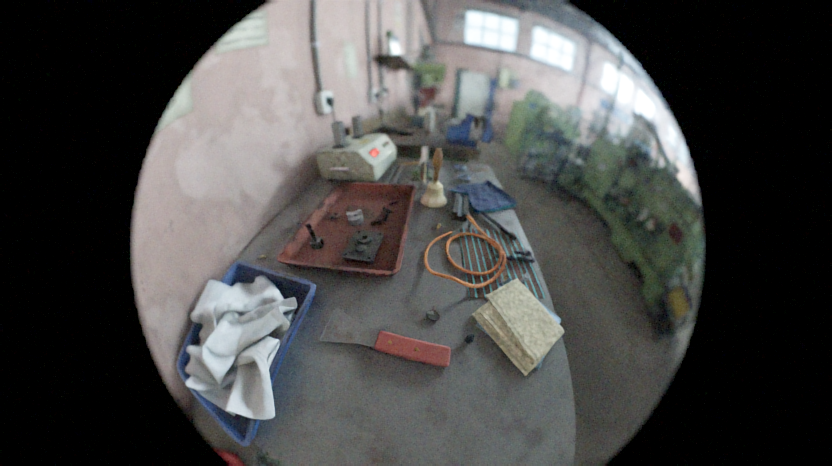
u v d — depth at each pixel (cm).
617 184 153.1
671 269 80.0
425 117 95.5
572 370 77.6
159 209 13.2
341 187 54.8
